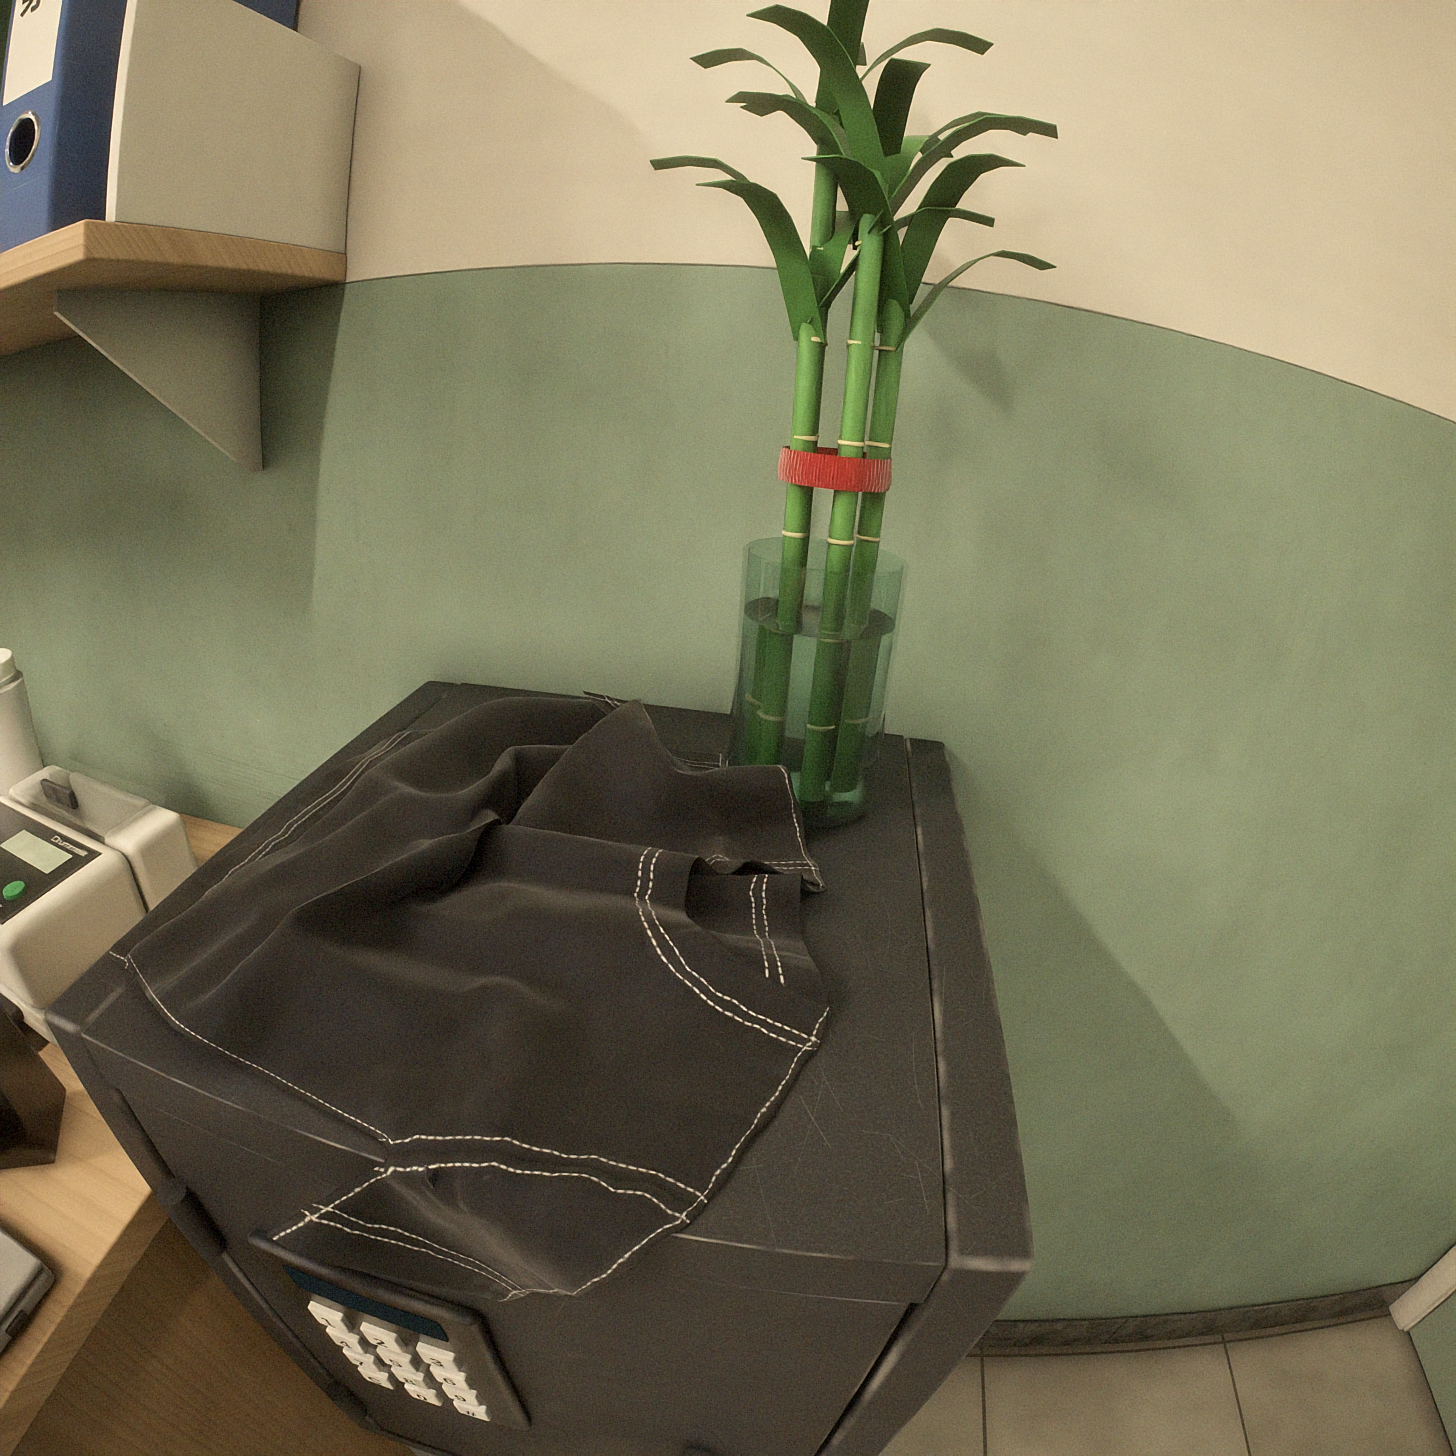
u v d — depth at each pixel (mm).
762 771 362
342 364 452
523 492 476
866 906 338
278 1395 398
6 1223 253
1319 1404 683
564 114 371
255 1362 380
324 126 351
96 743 628
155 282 315
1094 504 431
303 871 285
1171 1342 835
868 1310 203
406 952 272
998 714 496
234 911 263
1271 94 300
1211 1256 740
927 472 440
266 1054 222
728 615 493
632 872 311
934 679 492
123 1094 227
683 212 392
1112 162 342
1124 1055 605
